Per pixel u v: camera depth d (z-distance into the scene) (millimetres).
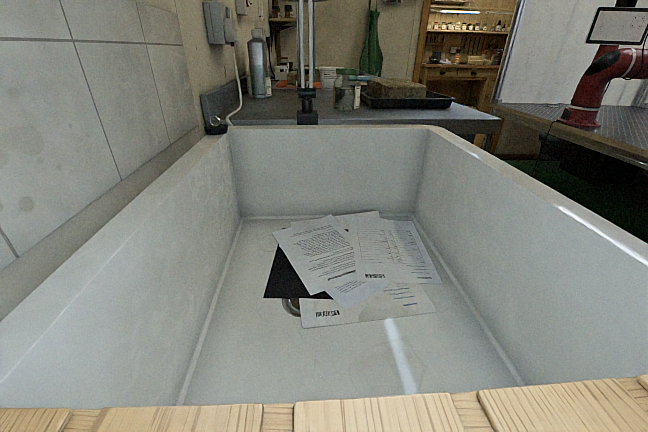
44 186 235
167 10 477
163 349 292
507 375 347
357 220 660
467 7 3954
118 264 225
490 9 3988
